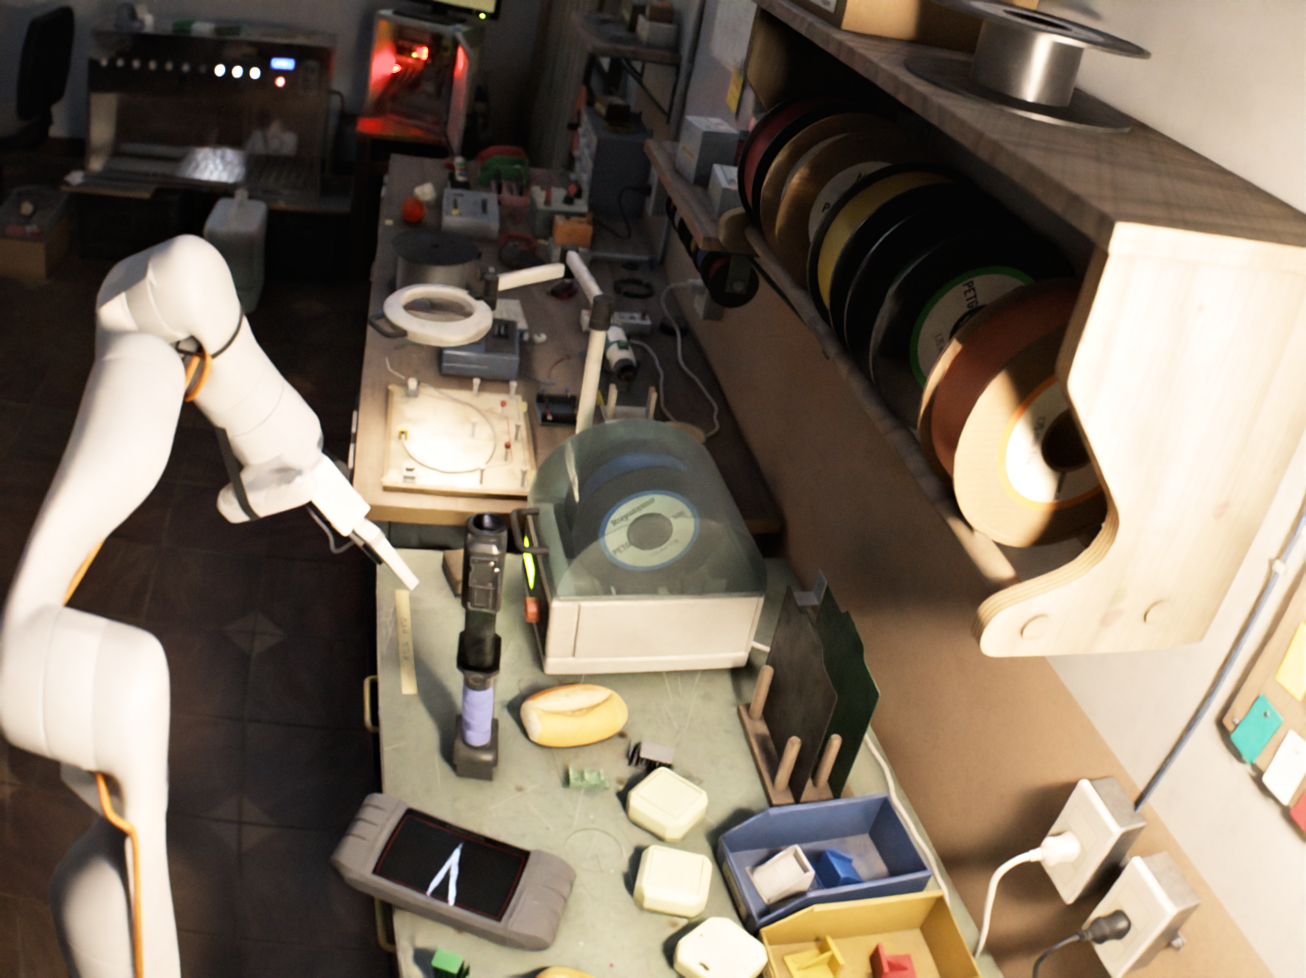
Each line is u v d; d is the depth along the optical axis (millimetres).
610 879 957
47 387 2667
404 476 1461
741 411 1886
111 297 624
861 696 1089
